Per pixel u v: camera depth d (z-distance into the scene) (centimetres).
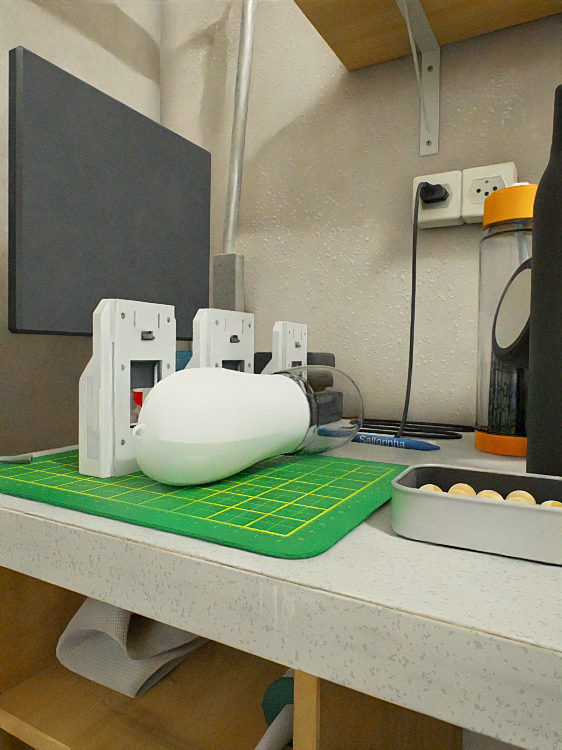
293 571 22.4
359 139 76.2
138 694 43.7
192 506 30.7
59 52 76.5
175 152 67.1
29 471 39.2
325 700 28.6
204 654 50.4
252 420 35.2
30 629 46.6
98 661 47.5
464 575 22.2
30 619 46.6
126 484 35.6
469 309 69.1
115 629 45.8
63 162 52.7
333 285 78.8
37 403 74.8
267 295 84.6
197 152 71.0
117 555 26.7
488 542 24.4
